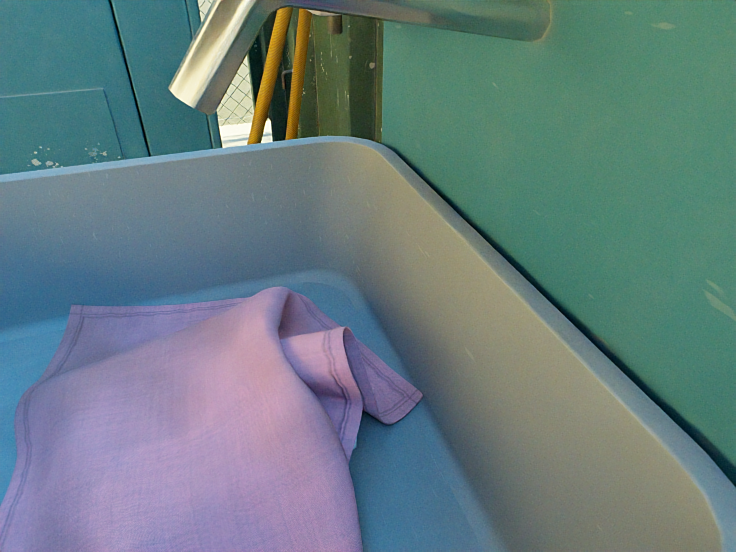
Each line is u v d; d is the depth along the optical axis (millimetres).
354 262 419
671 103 164
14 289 366
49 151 1447
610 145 191
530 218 248
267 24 1909
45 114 1394
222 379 277
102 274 382
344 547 230
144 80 1433
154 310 392
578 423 207
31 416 294
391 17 191
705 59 151
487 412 261
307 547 232
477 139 280
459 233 286
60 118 1411
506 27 205
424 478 278
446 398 295
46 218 358
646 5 166
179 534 227
